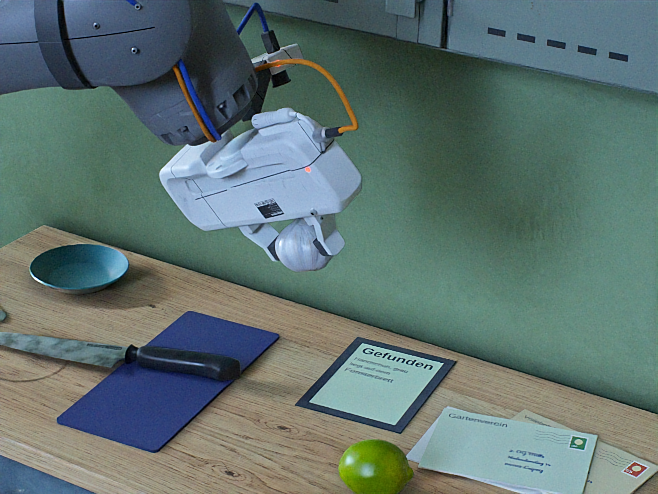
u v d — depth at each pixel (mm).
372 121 1698
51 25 1109
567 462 1534
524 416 1613
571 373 1685
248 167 1237
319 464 1531
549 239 1637
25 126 1979
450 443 1560
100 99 1894
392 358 1721
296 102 1742
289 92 1742
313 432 1583
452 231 1697
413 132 1675
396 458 1456
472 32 1442
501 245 1671
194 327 1768
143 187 1912
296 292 1846
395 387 1665
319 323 1791
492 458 1537
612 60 1379
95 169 1943
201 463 1528
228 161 1246
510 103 1600
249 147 1220
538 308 1676
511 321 1701
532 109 1589
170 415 1599
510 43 1426
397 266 1754
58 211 2005
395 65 1656
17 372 1675
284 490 1490
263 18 1280
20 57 1128
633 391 1653
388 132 1692
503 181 1639
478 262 1694
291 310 1818
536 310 1678
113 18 1114
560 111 1574
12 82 1148
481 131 1631
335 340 1756
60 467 1529
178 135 1211
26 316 1788
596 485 1504
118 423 1582
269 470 1520
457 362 1719
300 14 1535
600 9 1367
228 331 1761
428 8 1457
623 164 1559
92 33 1116
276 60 1271
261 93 1266
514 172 1628
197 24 1166
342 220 1770
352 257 1783
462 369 1705
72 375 1672
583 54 1392
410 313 1769
